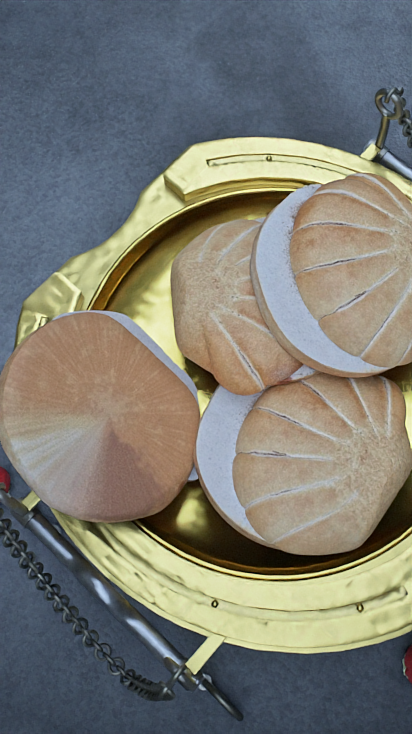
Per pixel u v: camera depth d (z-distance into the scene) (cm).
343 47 94.7
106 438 59.7
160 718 70.8
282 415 62.1
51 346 59.9
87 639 73.0
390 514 64.2
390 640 73.0
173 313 65.9
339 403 62.9
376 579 59.6
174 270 66.8
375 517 60.1
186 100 92.2
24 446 56.5
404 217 65.2
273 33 95.3
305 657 72.5
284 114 91.6
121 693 71.5
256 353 62.2
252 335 62.5
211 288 64.4
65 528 62.0
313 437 61.2
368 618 58.7
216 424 63.2
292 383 64.0
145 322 70.0
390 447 61.8
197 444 62.2
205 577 59.6
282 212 65.2
